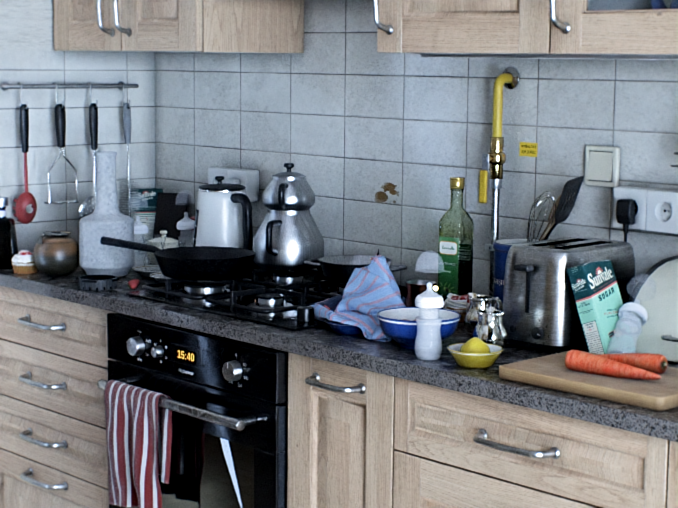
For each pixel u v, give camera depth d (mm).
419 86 3413
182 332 3170
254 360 2997
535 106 3166
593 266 2716
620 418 2327
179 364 3187
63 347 3574
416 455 2723
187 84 4057
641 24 2553
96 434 3498
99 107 4055
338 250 3662
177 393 3201
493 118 3188
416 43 2950
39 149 3943
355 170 3593
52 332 3620
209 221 3690
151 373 3267
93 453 3516
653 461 2324
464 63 3305
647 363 2495
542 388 2474
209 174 3945
